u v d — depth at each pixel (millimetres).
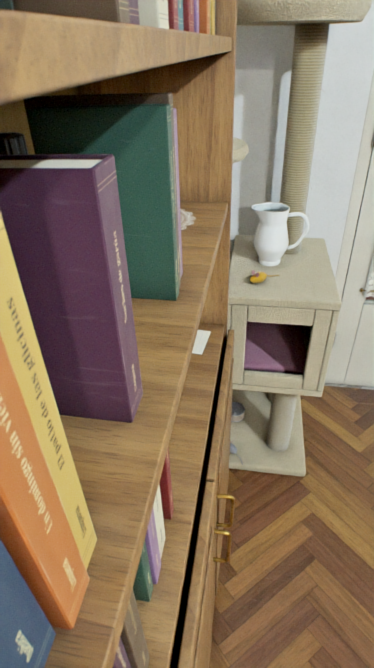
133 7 288
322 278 1192
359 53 1156
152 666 458
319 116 1266
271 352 1384
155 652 469
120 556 266
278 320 1141
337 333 1712
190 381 849
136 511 292
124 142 426
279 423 1452
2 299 152
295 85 1070
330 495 1419
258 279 1161
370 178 1351
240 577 1209
